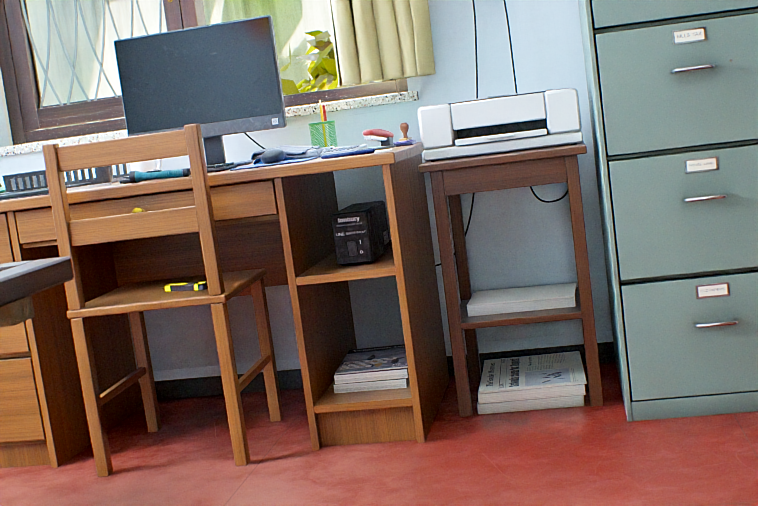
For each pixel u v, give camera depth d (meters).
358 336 3.369
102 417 2.738
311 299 2.816
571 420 2.709
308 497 2.392
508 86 3.175
